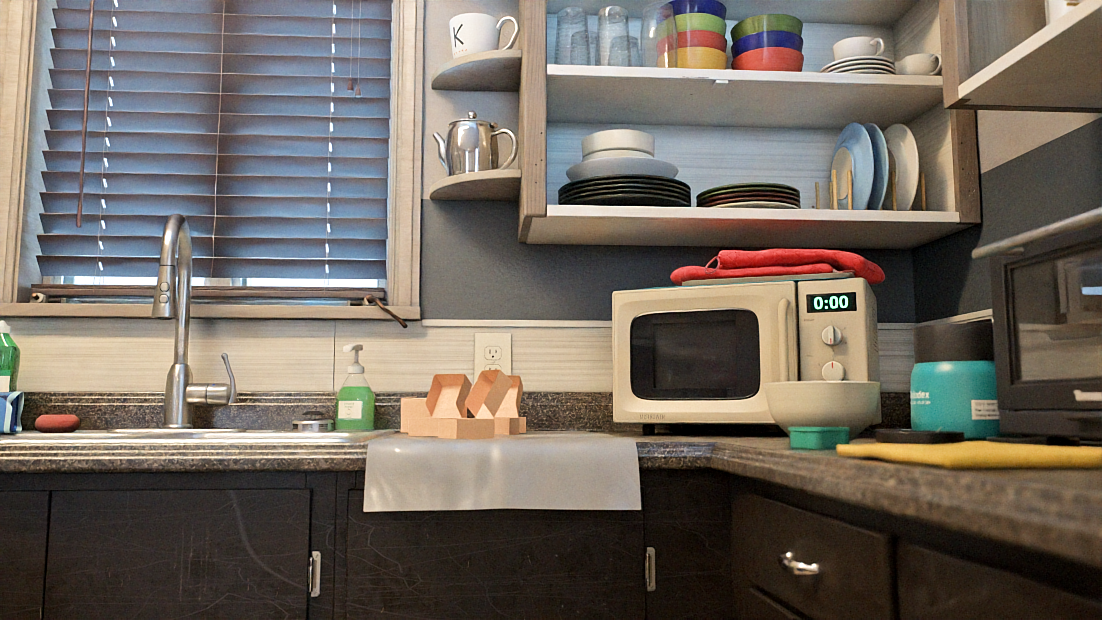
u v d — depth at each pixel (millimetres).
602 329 1898
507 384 1364
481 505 1189
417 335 1867
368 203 1938
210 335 1834
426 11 1955
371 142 1954
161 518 1209
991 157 1671
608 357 1892
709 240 1868
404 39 1931
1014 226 1597
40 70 1907
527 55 1661
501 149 1933
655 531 1268
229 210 1927
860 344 1434
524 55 1663
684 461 1247
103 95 1920
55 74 1918
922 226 1727
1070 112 1447
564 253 1917
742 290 1517
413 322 1869
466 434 1319
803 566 915
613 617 1240
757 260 1576
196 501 1215
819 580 910
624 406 1583
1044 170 1513
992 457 668
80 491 1205
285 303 1951
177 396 1702
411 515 1235
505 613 1229
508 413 1583
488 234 1909
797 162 1974
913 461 717
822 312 1464
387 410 1829
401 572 1225
